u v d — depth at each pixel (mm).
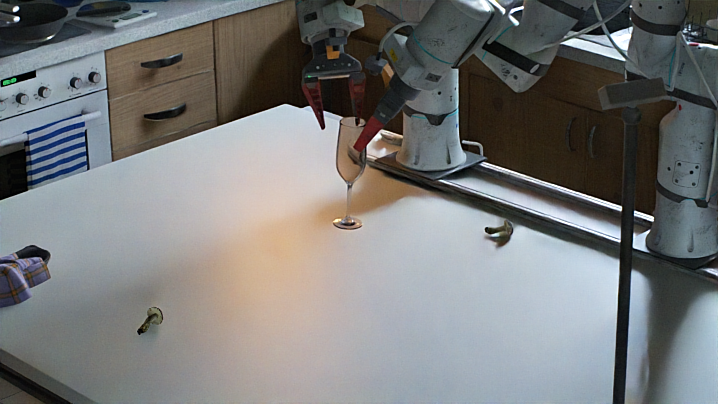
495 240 3693
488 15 3227
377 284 3504
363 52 5526
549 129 5042
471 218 3804
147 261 3624
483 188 3961
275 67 5529
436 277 3529
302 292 3476
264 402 3064
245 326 3340
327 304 3423
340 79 5642
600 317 3347
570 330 3299
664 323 3316
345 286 3498
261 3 5387
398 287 3489
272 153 4188
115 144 5163
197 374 3163
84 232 3769
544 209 3843
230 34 5362
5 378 3307
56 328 3342
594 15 5369
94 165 5128
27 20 5107
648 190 4833
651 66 3437
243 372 3168
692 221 3515
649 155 4795
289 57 5560
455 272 3550
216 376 3155
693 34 4936
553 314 3364
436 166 3992
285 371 3170
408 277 3532
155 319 3351
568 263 3579
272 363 3199
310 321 3356
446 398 3066
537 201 3886
